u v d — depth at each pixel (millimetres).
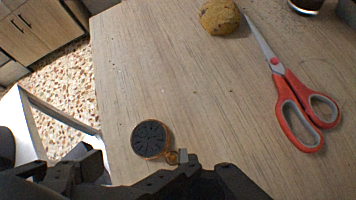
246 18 275
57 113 837
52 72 1762
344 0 207
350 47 207
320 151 163
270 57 230
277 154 178
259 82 227
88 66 1651
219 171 89
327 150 161
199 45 281
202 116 226
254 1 299
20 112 565
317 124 173
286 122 182
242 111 215
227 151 197
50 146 1326
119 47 326
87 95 1484
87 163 124
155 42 308
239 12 276
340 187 134
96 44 348
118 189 62
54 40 1652
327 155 158
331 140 164
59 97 1561
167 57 286
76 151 976
